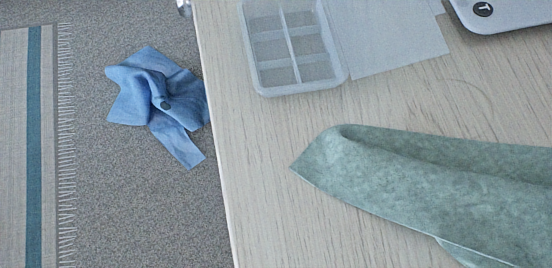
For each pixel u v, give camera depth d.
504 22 0.478
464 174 0.409
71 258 1.177
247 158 0.435
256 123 0.451
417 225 0.395
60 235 1.202
